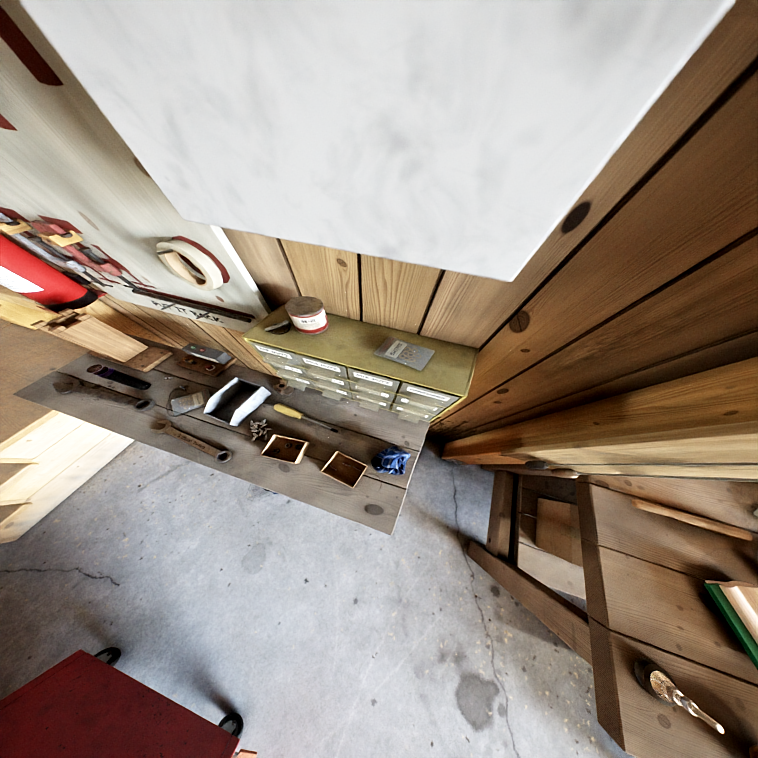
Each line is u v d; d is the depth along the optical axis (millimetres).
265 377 741
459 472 1376
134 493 1231
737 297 249
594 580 507
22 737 589
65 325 619
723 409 304
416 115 116
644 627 452
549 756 797
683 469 401
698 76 144
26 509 1073
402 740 803
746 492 622
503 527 1018
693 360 338
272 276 457
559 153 113
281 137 142
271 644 925
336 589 1034
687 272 243
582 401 532
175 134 159
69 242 469
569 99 98
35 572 1023
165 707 736
